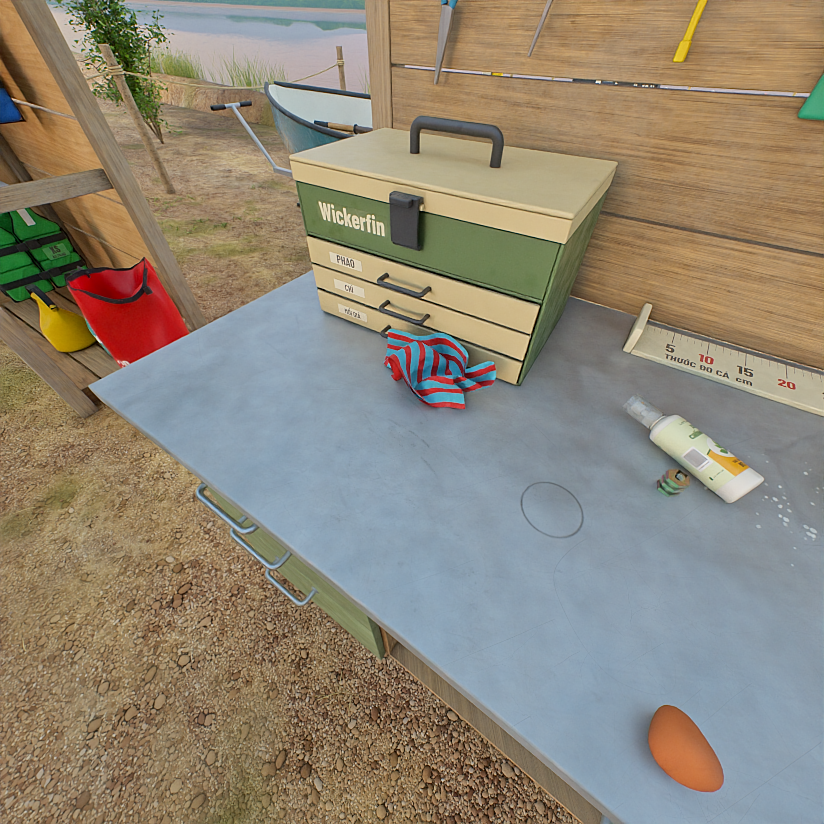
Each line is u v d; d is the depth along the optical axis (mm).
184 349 596
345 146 543
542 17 502
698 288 611
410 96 683
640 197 581
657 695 301
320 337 626
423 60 637
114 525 1254
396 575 360
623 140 553
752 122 475
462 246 455
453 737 901
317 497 416
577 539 388
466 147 553
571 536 390
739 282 577
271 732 902
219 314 2144
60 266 1774
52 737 896
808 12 411
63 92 1188
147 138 3219
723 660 319
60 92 1272
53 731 903
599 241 650
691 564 373
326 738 896
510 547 381
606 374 573
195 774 854
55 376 1432
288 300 706
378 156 509
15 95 1467
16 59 1302
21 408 1611
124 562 1171
